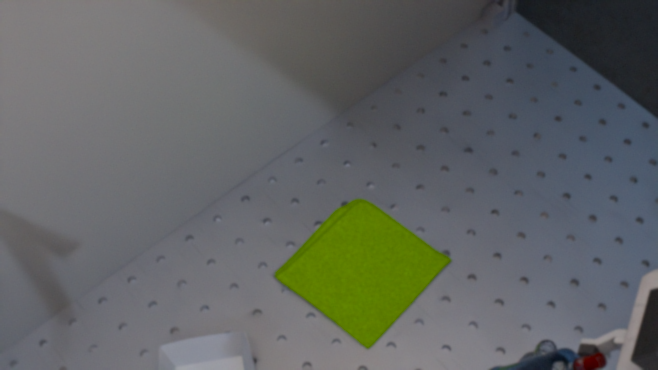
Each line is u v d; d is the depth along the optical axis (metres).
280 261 1.206
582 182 1.271
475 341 1.135
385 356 1.126
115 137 1.010
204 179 1.203
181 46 0.985
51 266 1.085
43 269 1.077
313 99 1.262
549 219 1.236
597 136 1.317
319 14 1.131
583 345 0.765
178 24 0.957
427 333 1.143
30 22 0.804
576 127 1.327
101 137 0.992
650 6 2.707
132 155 1.055
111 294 1.180
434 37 1.389
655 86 2.519
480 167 1.288
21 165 0.926
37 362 1.124
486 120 1.336
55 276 1.105
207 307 1.175
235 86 1.110
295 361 1.124
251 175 1.283
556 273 1.188
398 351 1.130
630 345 0.725
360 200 1.255
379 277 1.185
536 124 1.331
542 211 1.244
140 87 0.983
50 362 1.124
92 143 0.988
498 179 1.275
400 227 1.230
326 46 1.193
